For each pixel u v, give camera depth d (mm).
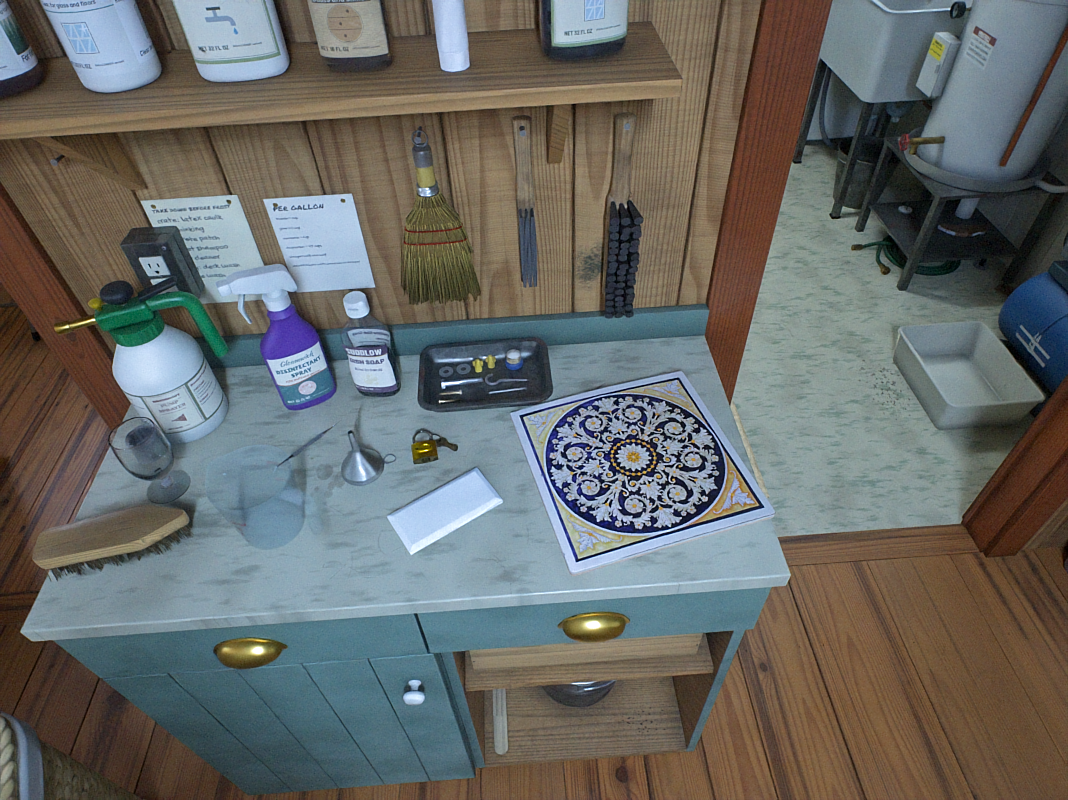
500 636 982
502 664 1193
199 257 1057
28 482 2191
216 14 706
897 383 2355
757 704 1632
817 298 2696
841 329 2562
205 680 1029
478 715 1406
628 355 1186
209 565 924
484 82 733
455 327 1166
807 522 1979
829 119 3468
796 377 2394
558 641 1006
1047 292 2182
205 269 1074
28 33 823
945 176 2440
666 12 849
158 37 835
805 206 3172
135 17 728
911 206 2895
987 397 2291
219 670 1009
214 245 1044
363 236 1053
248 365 1200
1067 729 1568
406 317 1172
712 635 1196
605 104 928
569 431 1051
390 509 978
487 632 970
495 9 835
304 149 947
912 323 2571
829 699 1641
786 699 1637
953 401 2284
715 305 1171
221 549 941
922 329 2367
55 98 746
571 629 949
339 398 1138
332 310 1151
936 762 1530
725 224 1055
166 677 1013
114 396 1239
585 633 942
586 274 1126
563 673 1203
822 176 3358
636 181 1013
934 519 1971
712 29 867
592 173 1000
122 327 959
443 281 1073
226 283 940
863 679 1663
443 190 1005
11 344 2682
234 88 747
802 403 2307
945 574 1849
